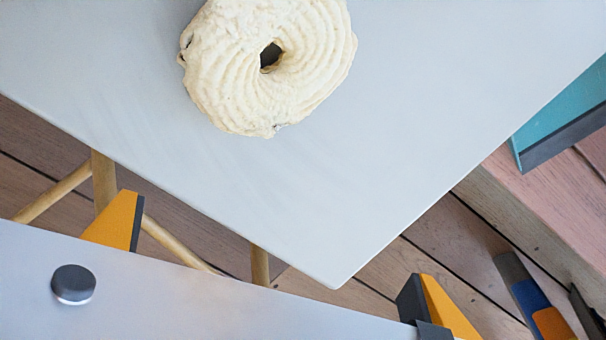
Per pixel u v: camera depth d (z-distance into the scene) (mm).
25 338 98
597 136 1016
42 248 112
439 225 1703
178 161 289
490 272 1854
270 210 317
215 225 1512
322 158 309
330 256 343
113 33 252
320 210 325
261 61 274
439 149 324
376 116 304
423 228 1693
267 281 1438
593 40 314
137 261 118
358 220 335
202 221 1496
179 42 253
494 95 316
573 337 1640
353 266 351
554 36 307
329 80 267
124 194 172
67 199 1374
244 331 115
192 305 115
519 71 312
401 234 1707
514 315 1989
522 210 1755
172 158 287
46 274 109
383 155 317
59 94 259
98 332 104
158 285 116
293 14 247
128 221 163
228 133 288
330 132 302
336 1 252
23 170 1313
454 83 306
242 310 118
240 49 250
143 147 281
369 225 339
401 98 302
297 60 260
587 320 1927
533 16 298
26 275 107
